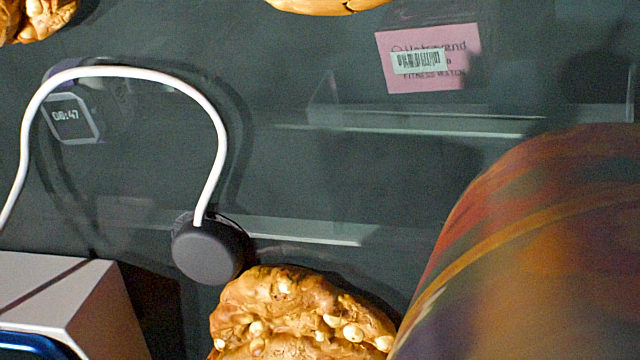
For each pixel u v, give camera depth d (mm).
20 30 365
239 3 857
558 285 88
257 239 1786
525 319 83
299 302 408
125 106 687
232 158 1679
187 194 1770
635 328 73
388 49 754
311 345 415
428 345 94
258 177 1688
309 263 1782
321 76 900
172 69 777
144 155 1742
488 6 756
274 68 911
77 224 1919
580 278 88
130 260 1887
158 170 1754
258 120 928
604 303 80
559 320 79
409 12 764
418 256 1685
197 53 783
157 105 991
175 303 1928
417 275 1714
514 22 805
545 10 790
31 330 422
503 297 92
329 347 413
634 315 76
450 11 745
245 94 942
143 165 1758
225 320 429
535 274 95
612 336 73
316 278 408
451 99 871
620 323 75
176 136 1688
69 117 669
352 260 1742
